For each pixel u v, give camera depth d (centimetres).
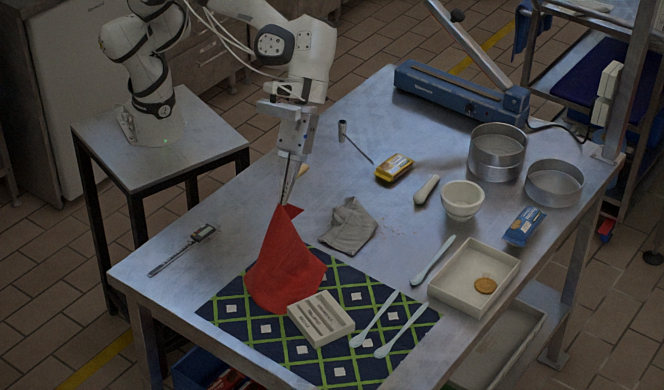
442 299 210.8
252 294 207.7
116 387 296.6
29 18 310.7
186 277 215.6
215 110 419.7
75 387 296.2
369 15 492.2
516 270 217.5
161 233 227.3
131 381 298.7
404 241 227.0
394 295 209.6
